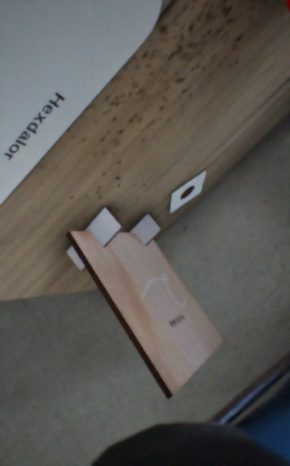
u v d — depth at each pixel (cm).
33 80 14.2
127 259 32.7
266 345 42.6
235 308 44.4
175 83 23.5
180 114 27.0
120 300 27.0
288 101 39.9
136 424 47.8
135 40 16.0
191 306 36.5
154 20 15.8
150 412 47.3
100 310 51.7
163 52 20.4
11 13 11.6
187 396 45.6
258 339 43.0
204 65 24.0
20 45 12.7
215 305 45.4
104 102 20.5
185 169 36.0
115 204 31.8
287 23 26.7
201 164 37.7
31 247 28.0
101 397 50.2
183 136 30.0
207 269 46.2
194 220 47.6
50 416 53.1
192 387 45.5
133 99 21.8
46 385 53.9
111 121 22.3
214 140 35.0
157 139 27.6
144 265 34.6
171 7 18.4
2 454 55.8
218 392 44.2
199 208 47.5
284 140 44.1
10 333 57.6
